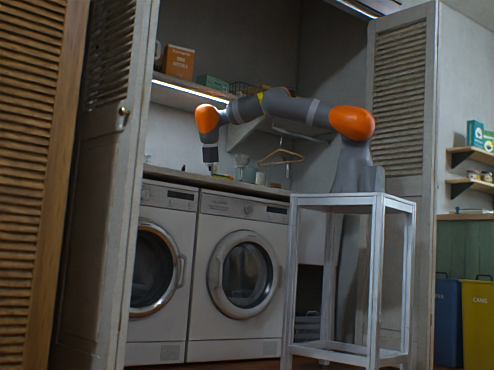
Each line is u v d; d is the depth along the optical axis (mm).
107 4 2361
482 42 5471
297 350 2621
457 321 3254
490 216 3508
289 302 2685
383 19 3421
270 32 4020
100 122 2116
